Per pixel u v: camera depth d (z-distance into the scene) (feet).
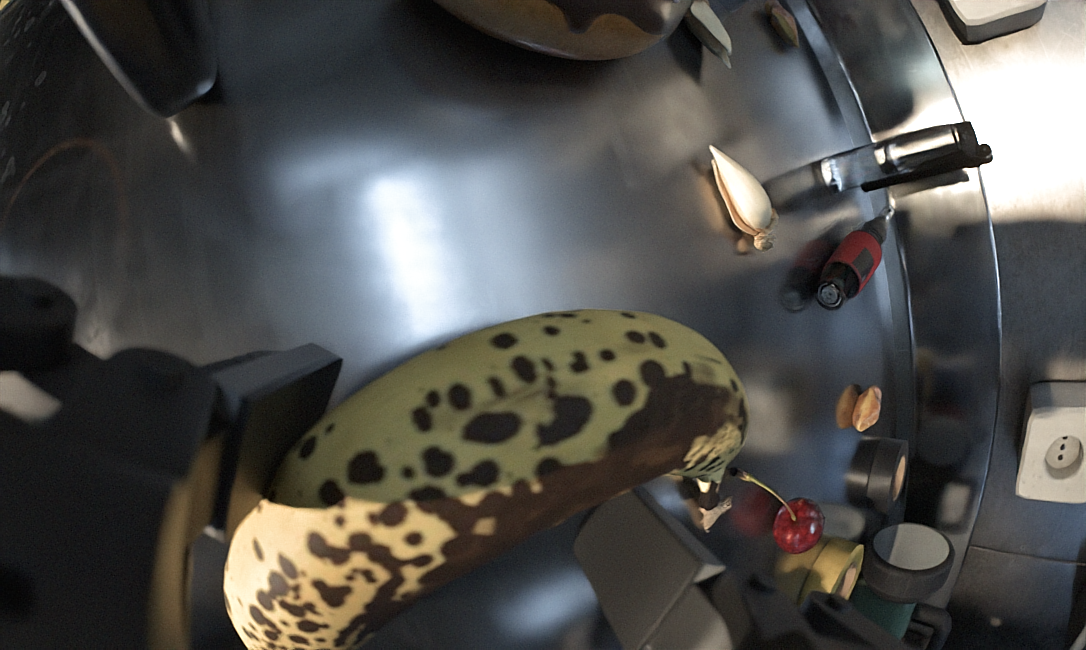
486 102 0.293
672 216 0.377
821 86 0.648
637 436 0.188
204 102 0.188
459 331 0.280
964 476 0.593
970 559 0.566
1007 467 0.486
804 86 0.592
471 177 0.287
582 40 0.265
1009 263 0.451
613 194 0.345
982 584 0.495
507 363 0.176
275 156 0.220
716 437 0.244
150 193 0.173
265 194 0.218
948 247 0.575
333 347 0.240
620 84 0.359
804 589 0.525
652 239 0.363
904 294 0.721
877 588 0.561
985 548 0.520
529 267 0.306
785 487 0.472
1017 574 0.369
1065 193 0.246
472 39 0.288
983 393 0.538
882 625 0.530
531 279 0.306
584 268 0.328
